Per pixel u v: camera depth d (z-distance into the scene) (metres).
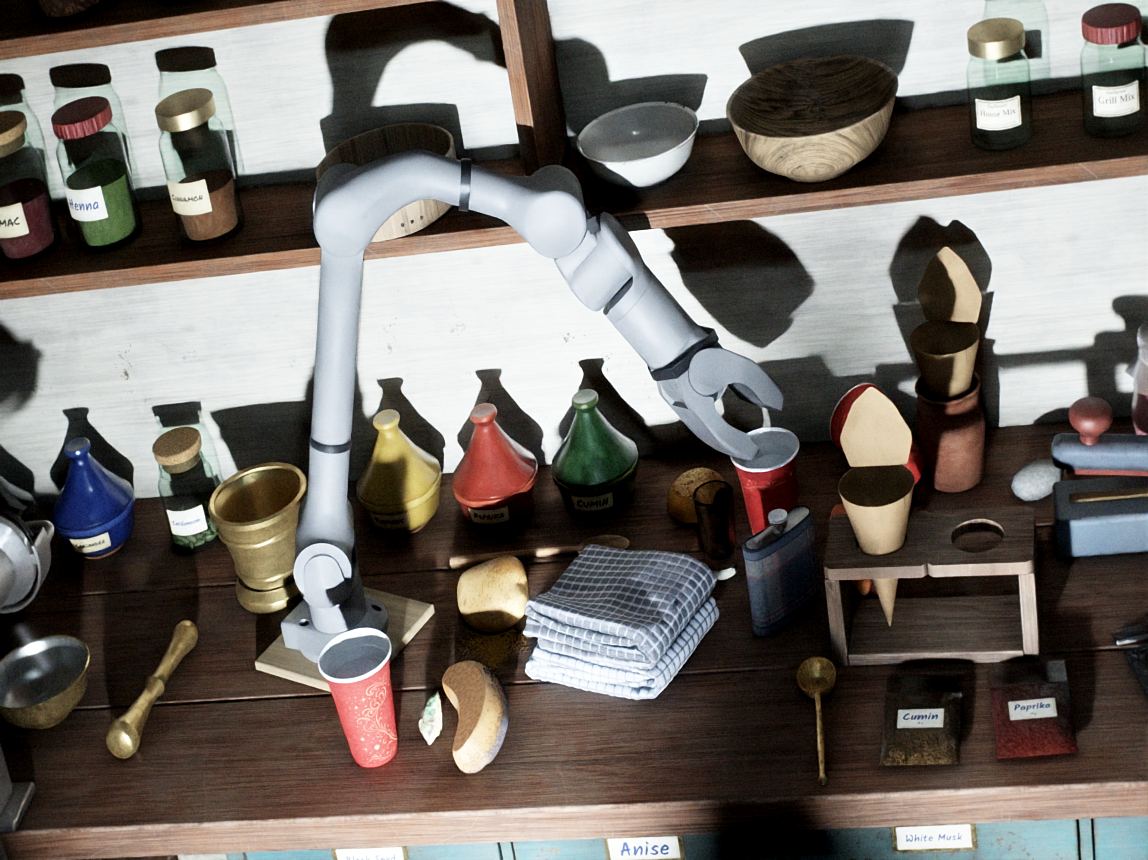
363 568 2.584
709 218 2.321
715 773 2.161
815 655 2.280
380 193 2.211
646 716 2.255
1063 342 2.494
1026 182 2.241
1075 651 2.204
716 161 2.395
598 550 2.401
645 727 2.240
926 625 2.263
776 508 2.400
